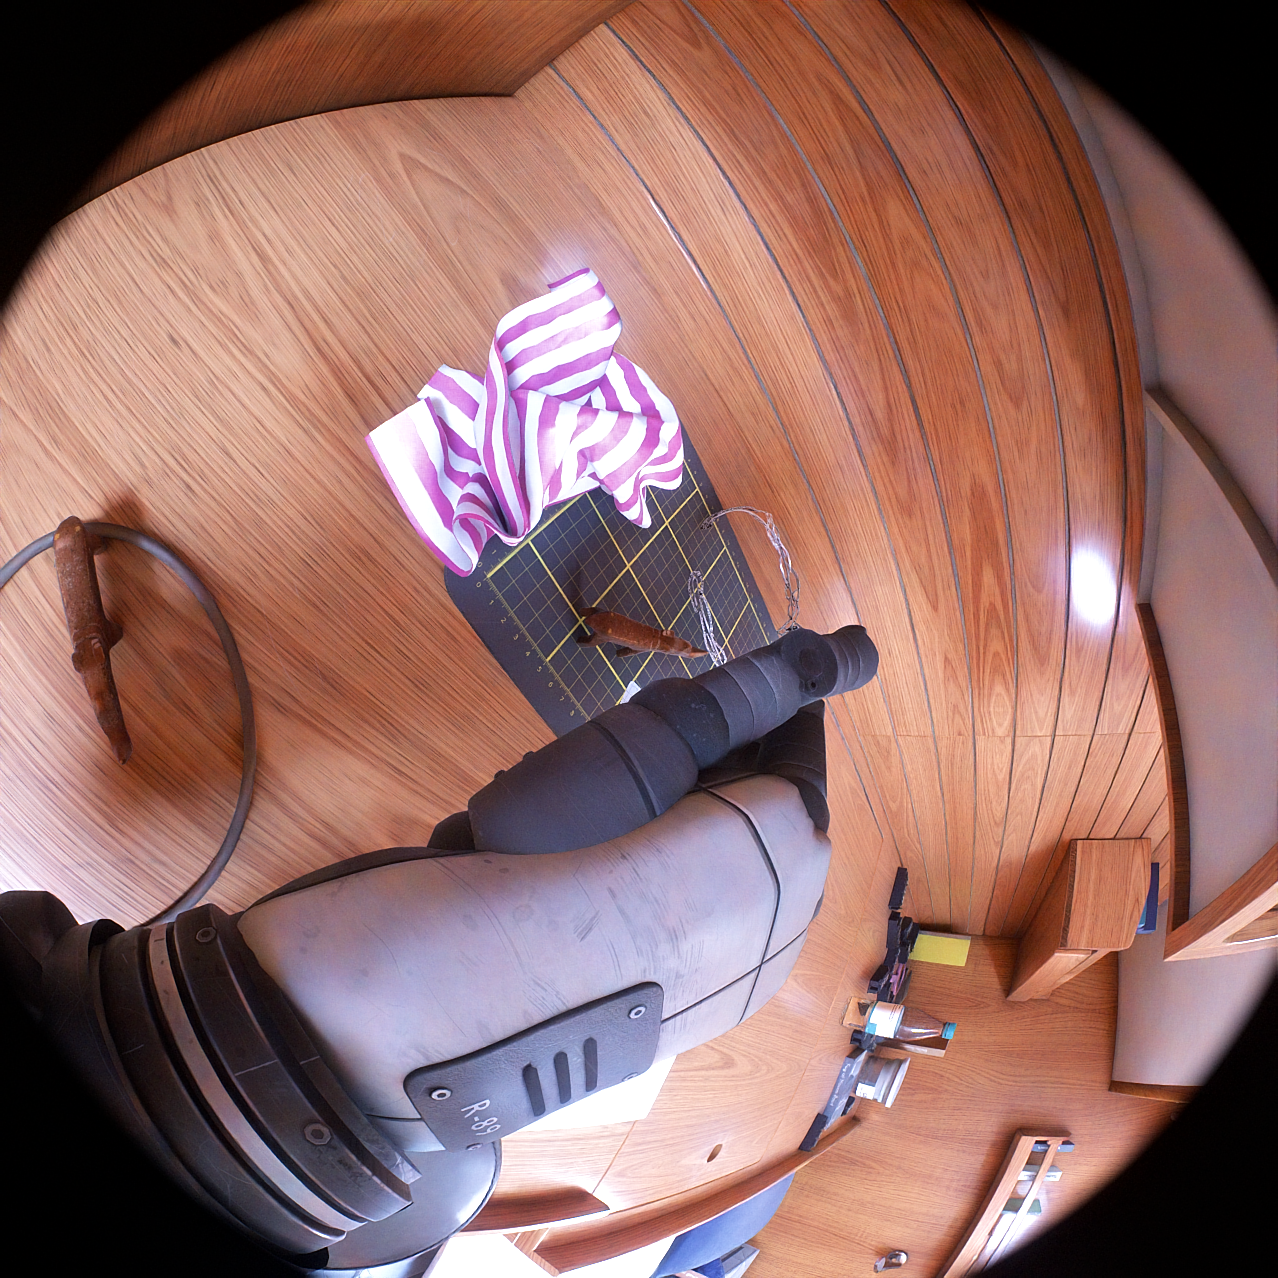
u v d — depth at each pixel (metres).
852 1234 0.625
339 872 0.058
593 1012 0.056
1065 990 0.889
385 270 0.172
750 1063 0.436
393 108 0.152
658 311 0.331
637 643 0.254
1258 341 0.059
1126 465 0.249
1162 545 0.250
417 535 0.193
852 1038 0.773
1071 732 0.469
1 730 0.061
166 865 0.105
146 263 0.086
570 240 0.263
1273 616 0.096
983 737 0.556
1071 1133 0.498
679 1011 0.068
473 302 0.211
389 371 0.180
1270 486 0.085
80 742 0.087
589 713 0.258
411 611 0.190
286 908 0.051
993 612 0.419
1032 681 0.451
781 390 0.364
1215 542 0.155
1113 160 0.093
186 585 0.122
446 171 0.188
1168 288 0.118
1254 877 0.077
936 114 0.147
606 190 0.278
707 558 0.350
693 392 0.357
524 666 0.229
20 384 0.056
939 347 0.276
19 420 0.060
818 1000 0.591
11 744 0.064
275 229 0.127
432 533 0.181
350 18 0.063
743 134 0.212
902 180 0.197
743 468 0.408
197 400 0.119
